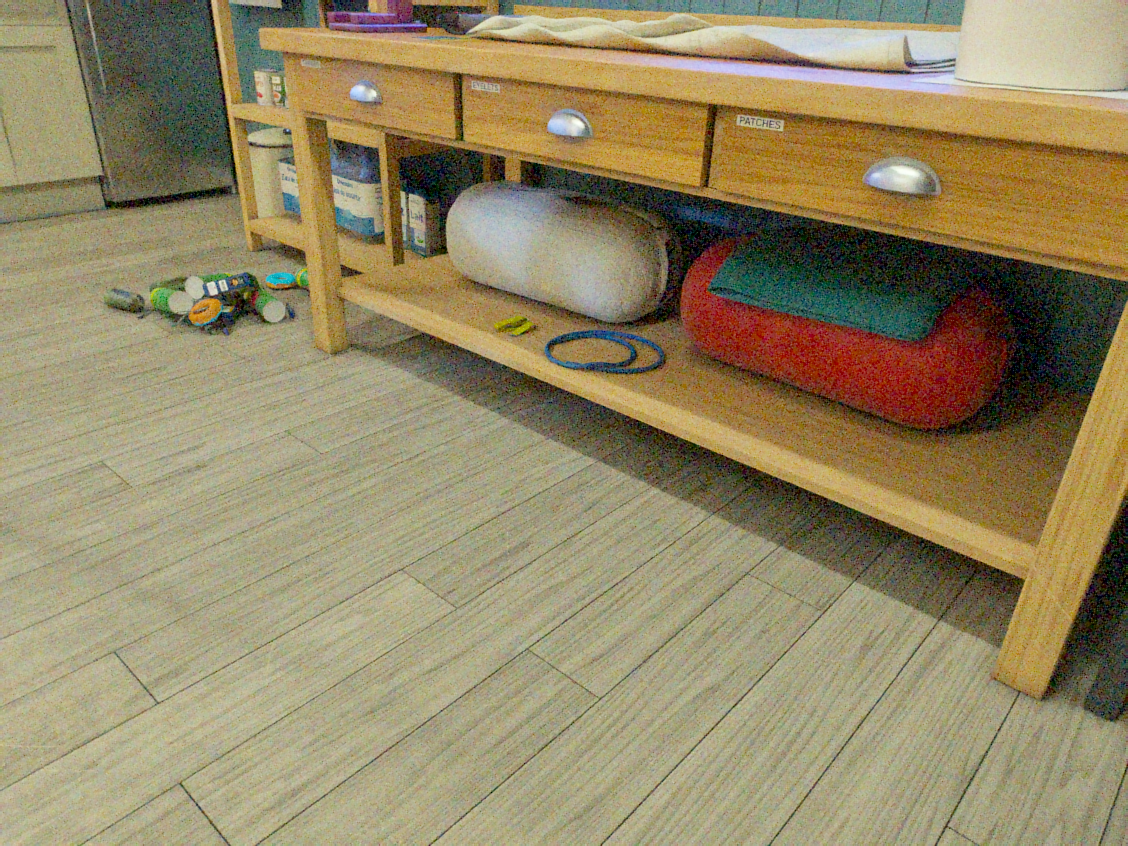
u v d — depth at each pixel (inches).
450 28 77.07
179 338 90.95
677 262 77.28
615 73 50.52
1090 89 41.14
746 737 44.04
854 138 43.03
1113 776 42.51
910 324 54.82
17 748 41.92
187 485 64.38
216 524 59.85
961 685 47.93
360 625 50.84
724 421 61.47
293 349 89.17
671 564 57.33
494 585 54.77
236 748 42.34
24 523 59.23
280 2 121.81
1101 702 45.75
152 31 134.43
